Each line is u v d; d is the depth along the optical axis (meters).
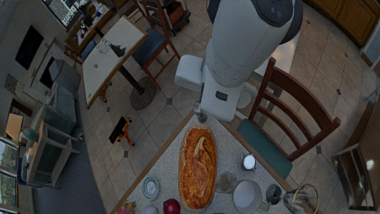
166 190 0.556
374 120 0.465
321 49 1.255
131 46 0.981
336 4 0.999
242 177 0.492
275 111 1.236
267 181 0.458
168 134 1.484
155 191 0.558
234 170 0.510
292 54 0.593
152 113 1.633
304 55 1.311
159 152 0.621
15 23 1.111
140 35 0.997
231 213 0.459
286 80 0.477
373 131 0.453
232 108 0.226
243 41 0.127
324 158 0.926
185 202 0.446
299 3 0.143
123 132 1.508
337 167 0.819
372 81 0.804
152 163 0.613
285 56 0.602
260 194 0.366
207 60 0.212
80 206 1.514
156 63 1.902
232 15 0.117
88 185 1.586
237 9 0.109
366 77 0.872
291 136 0.618
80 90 2.464
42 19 1.875
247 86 0.278
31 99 2.568
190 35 1.907
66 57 2.907
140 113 1.688
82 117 2.109
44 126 1.298
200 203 0.432
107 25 3.192
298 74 1.269
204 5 2.106
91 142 1.820
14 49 1.412
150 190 0.565
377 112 0.456
